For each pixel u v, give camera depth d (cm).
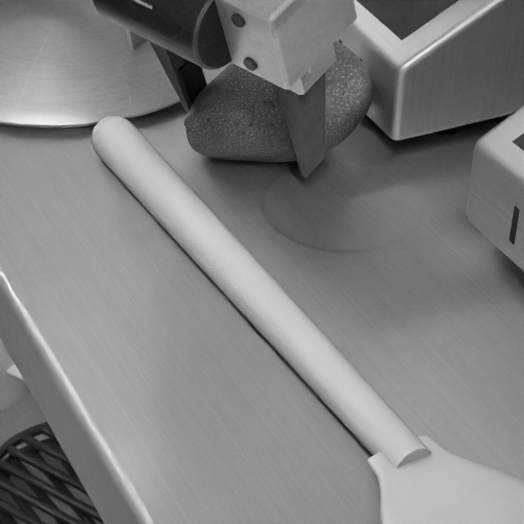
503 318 59.5
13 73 71.8
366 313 59.6
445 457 51.1
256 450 52.9
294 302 57.4
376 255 62.8
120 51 73.4
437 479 49.9
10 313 60.1
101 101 70.7
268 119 65.0
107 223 64.2
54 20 75.5
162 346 57.5
